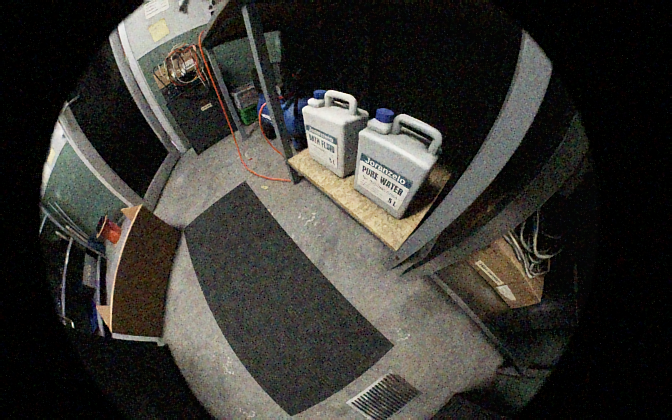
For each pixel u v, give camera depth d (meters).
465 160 0.476
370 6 0.236
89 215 0.503
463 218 0.399
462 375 0.258
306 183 0.785
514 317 0.194
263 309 0.501
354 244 0.605
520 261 0.184
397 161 0.314
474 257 0.299
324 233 0.640
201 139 1.036
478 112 0.329
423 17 0.175
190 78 0.635
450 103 0.404
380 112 0.298
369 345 0.410
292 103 0.672
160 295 0.492
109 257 0.652
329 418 0.265
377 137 0.318
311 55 0.695
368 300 0.495
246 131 1.179
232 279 0.562
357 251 0.590
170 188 0.935
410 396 0.274
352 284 0.530
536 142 0.167
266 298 0.521
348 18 0.360
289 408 0.292
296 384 0.351
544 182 0.055
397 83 0.520
